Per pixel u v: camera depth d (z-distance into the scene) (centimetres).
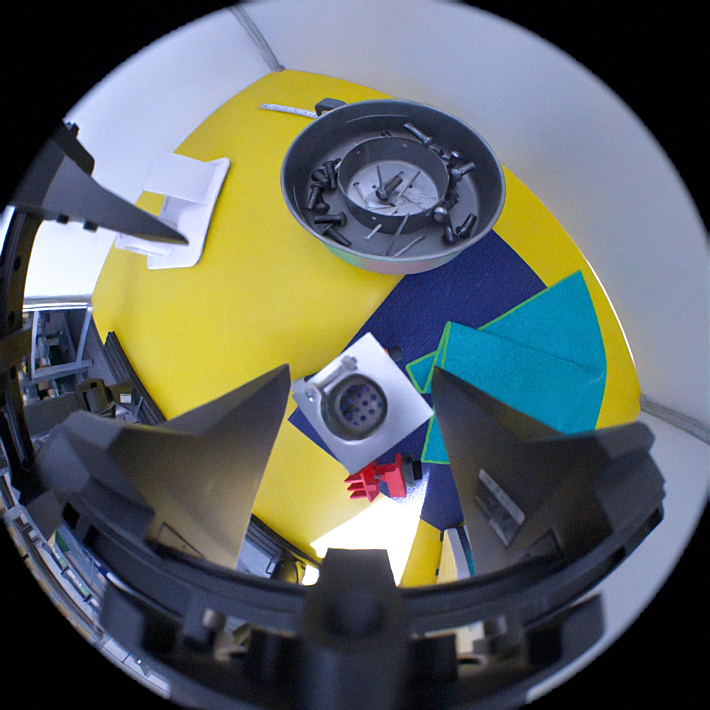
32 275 13.9
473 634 21.7
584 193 15.6
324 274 31.1
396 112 20.2
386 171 27.4
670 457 11.4
